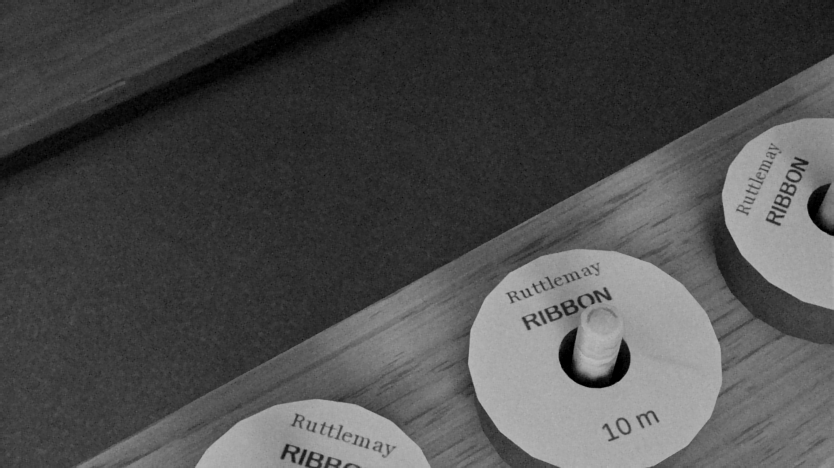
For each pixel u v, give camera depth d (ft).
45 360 5.610
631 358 1.073
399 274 5.819
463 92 6.416
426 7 6.749
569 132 6.257
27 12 6.175
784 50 6.524
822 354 1.158
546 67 6.496
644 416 1.043
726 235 1.172
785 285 1.109
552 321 1.094
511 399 1.054
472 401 1.140
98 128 6.268
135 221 6.018
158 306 5.753
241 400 1.145
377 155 6.205
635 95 6.379
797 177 1.174
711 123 1.311
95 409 5.471
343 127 6.307
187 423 1.134
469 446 1.115
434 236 5.932
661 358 1.072
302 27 6.550
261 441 1.038
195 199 6.081
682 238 1.232
